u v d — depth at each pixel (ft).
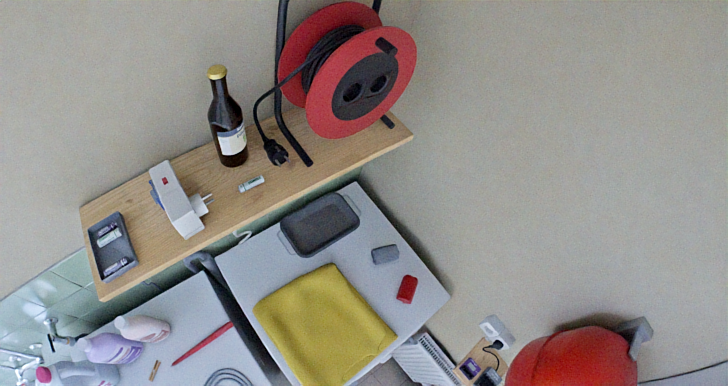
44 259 1.282
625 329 1.510
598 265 1.689
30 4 0.481
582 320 1.948
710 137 0.804
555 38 1.353
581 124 1.463
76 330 2.032
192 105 1.490
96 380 1.529
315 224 3.294
